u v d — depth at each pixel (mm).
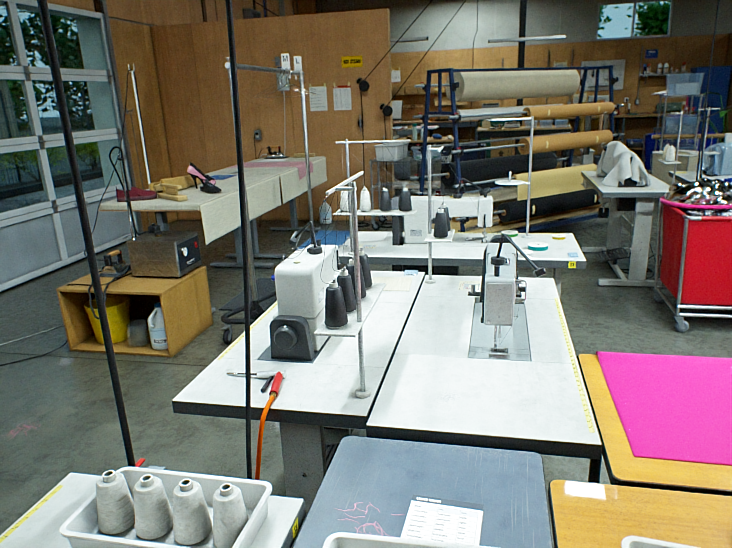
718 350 3376
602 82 12620
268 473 2435
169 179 4341
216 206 4110
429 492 1163
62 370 3474
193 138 7428
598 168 4943
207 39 6998
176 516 1003
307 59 6819
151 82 7161
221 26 6915
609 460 1238
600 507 1101
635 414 1403
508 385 1530
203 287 3951
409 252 2853
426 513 1104
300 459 1603
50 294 4907
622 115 12089
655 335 3613
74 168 1097
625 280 4498
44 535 1061
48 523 1091
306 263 1754
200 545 1016
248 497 1097
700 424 1350
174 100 7326
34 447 2694
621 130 12854
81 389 3230
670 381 1551
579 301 4239
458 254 2782
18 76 5103
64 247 5703
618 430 1345
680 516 1070
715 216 3381
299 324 1693
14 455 2638
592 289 4478
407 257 2771
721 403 1435
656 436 1312
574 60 12626
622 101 12673
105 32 6210
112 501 1031
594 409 1436
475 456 1271
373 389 1538
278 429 2757
